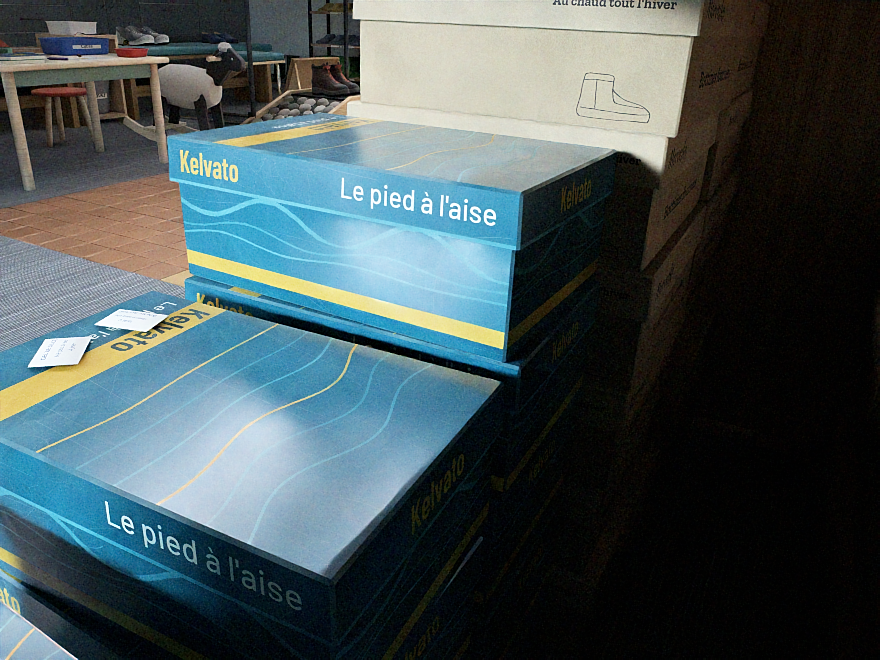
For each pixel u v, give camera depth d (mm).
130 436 374
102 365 447
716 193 934
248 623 328
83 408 398
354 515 323
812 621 881
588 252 581
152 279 1897
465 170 470
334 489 340
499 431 454
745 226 1176
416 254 472
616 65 564
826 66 1038
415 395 427
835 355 1179
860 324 1143
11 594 436
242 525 313
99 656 399
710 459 1209
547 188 449
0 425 378
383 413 406
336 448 372
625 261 624
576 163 507
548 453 621
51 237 2203
